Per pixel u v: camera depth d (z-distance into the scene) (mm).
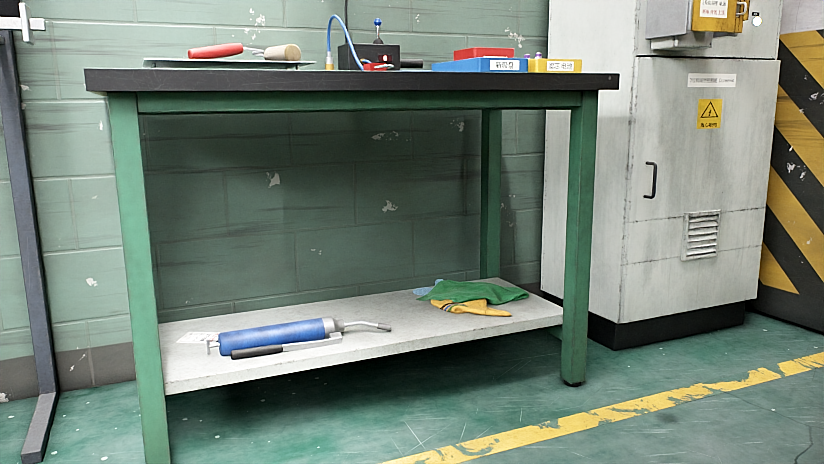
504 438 1479
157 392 1285
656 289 1962
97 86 1113
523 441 1465
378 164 2005
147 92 1185
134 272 1227
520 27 2123
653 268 1942
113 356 1785
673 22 1692
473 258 2209
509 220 2242
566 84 1508
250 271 1900
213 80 1188
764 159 2054
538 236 2305
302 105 1306
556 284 2220
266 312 1787
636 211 1873
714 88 1912
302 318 1733
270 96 1277
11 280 1650
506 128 2170
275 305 1950
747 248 2097
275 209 1897
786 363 1880
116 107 1164
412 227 2092
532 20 2137
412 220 2088
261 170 1860
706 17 1675
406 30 1963
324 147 1924
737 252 2081
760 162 2049
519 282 2307
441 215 2128
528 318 1711
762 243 2269
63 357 1733
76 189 1673
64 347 1730
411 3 1955
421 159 2062
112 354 1783
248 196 1858
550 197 2207
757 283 2148
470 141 2123
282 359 1454
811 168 2080
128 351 1799
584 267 1678
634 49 1785
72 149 1653
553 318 1732
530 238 2292
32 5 1563
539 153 2243
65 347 1731
